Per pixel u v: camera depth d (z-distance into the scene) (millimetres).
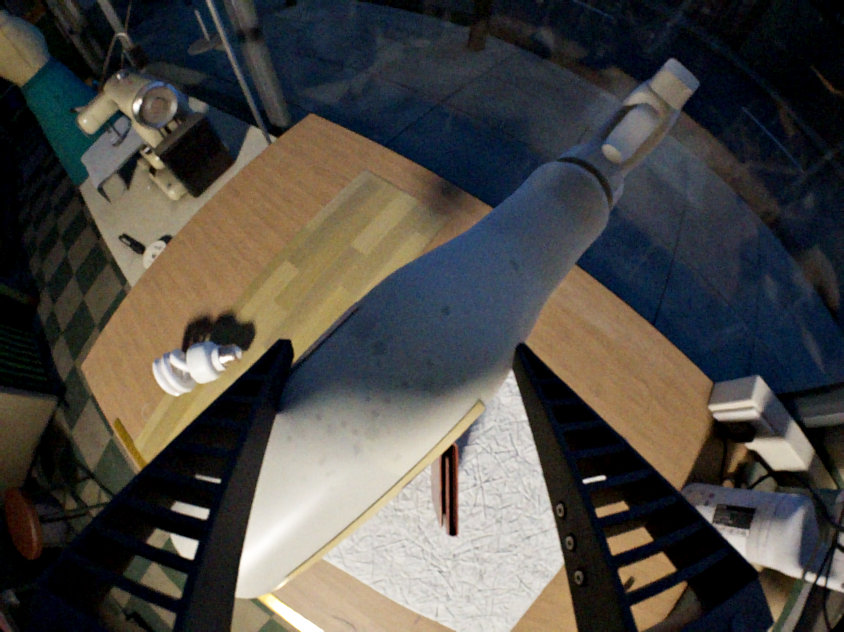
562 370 384
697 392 375
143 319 387
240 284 408
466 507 330
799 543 114
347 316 91
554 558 306
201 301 399
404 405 76
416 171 475
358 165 477
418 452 80
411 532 319
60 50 1246
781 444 266
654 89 93
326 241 430
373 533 317
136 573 877
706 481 330
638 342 398
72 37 1188
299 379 83
